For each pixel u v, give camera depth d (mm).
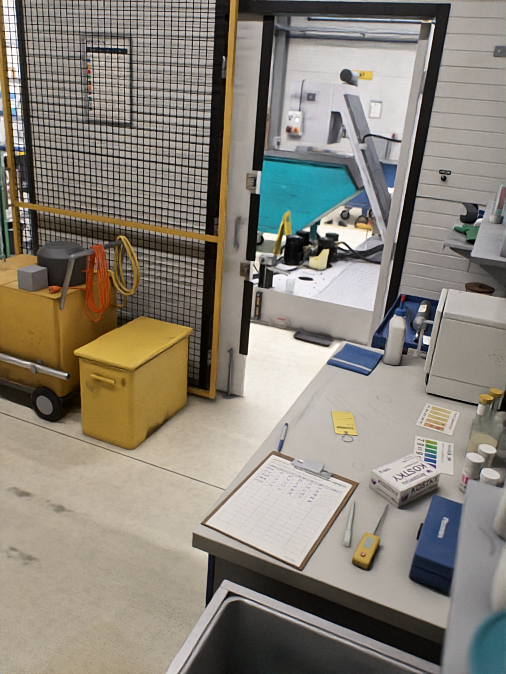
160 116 3056
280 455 1399
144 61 2990
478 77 2417
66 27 3105
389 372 1904
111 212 3382
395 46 10612
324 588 1045
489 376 1682
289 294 4507
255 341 4357
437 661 1016
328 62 11167
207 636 940
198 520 2466
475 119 2472
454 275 2720
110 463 2793
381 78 10883
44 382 3033
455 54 2423
